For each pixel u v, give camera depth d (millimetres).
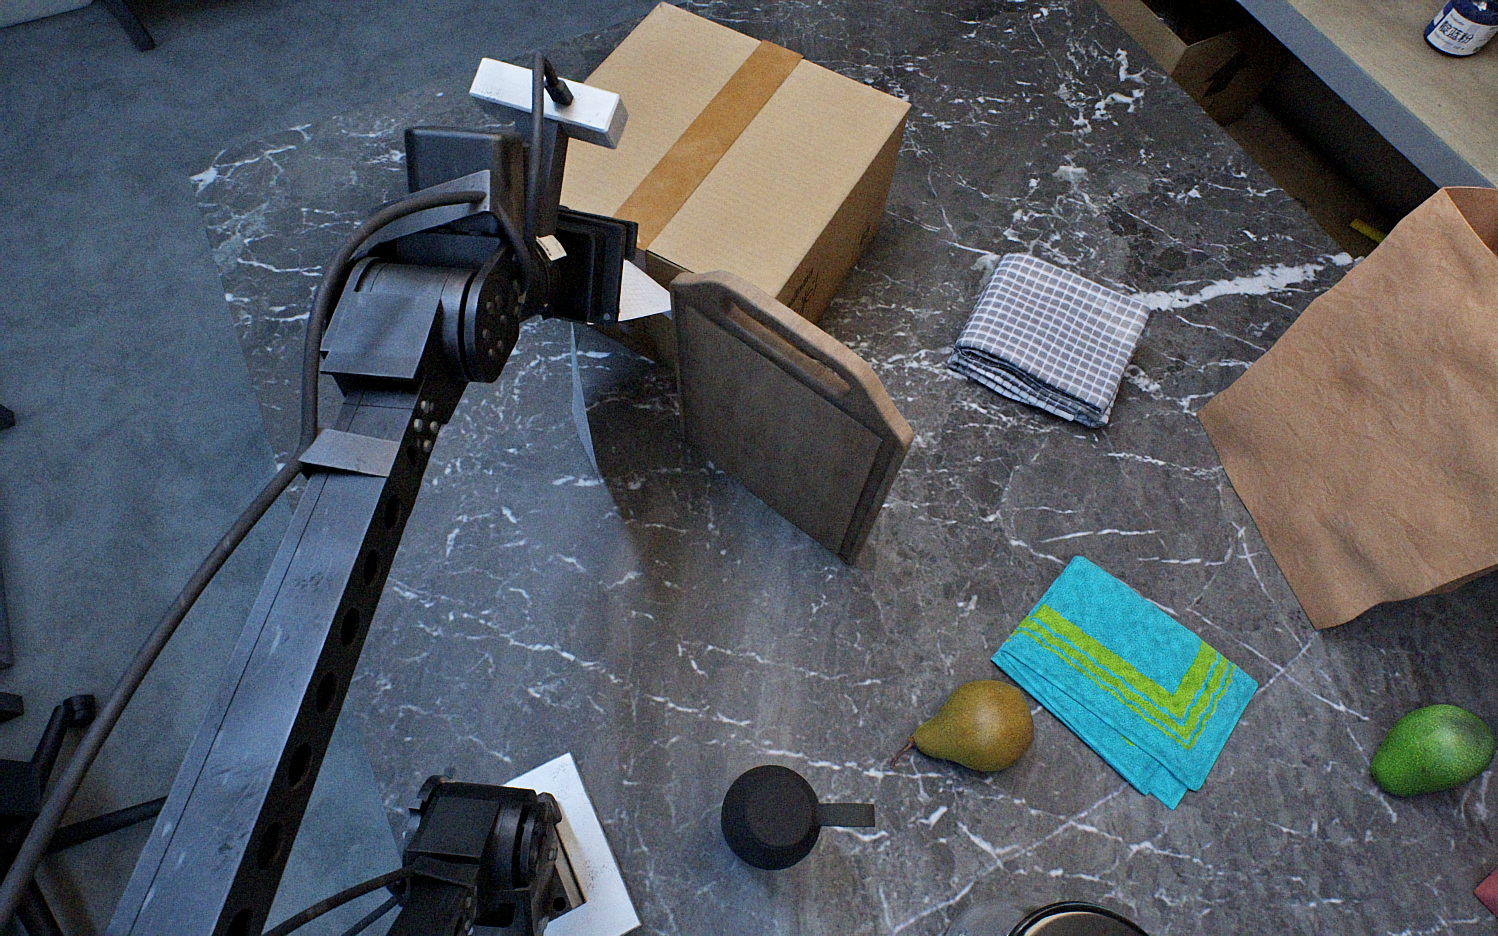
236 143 2282
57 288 2076
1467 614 843
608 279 567
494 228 447
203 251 2129
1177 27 1665
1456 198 621
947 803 762
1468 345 615
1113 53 1171
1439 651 826
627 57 872
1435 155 1008
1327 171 1568
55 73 2381
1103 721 781
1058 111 1122
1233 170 1084
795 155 818
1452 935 724
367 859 1556
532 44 2456
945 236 1031
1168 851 748
